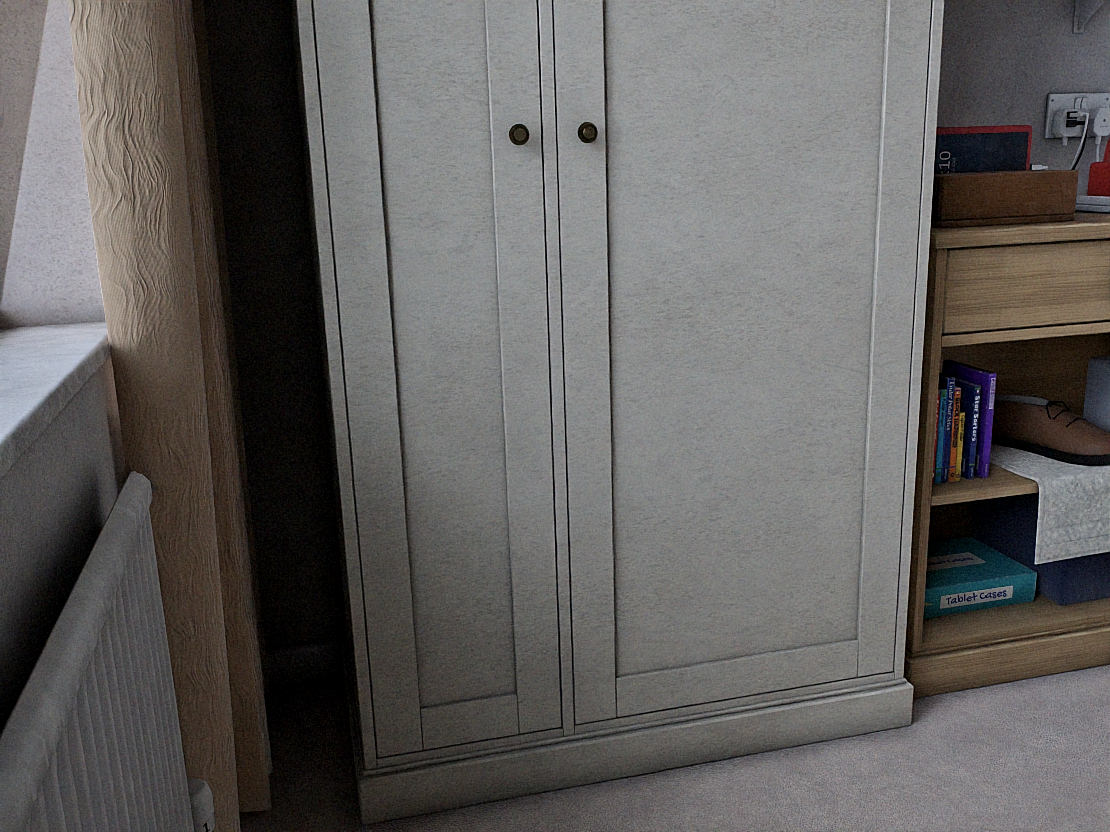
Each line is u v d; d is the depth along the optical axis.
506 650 1.535
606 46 1.359
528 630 1.529
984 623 1.877
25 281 1.200
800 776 1.605
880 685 1.708
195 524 1.210
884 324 1.554
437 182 1.347
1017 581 1.936
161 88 1.110
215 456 1.326
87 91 1.067
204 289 1.279
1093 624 1.890
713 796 1.563
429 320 1.388
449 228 1.365
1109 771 1.592
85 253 1.209
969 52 1.989
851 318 1.546
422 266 1.368
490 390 1.433
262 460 1.839
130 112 1.094
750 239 1.475
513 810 1.546
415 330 1.387
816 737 1.688
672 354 1.488
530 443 1.459
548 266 1.403
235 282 1.755
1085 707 1.771
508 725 1.559
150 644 0.990
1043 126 2.068
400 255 1.358
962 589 1.909
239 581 1.379
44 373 0.931
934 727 1.727
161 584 1.190
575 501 1.498
